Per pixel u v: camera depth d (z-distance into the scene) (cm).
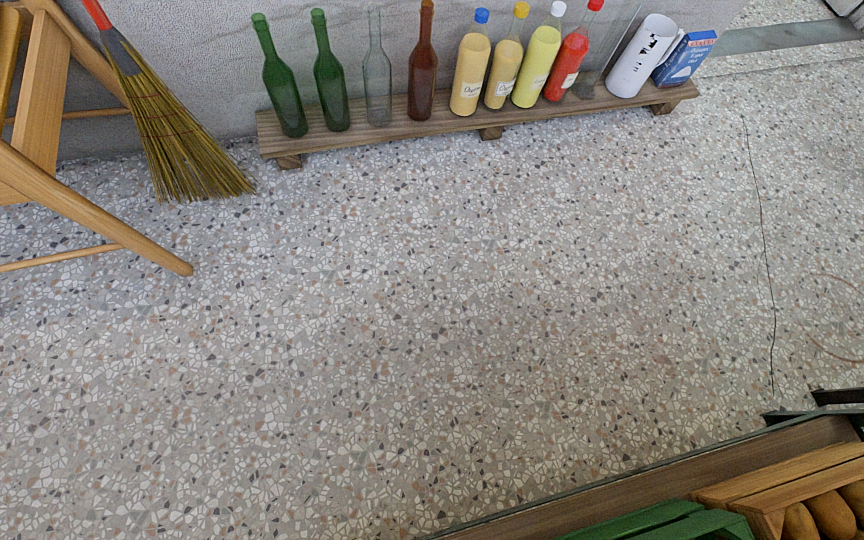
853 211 117.7
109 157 104.1
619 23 105.4
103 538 72.6
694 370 94.4
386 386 87.2
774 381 94.9
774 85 136.9
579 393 90.0
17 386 81.2
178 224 98.2
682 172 118.1
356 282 96.1
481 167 112.8
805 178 121.2
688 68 111.9
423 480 80.6
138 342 86.5
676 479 70.2
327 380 86.6
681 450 87.0
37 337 85.2
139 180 102.1
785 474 66.0
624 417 88.7
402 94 108.5
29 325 86.0
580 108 112.0
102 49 79.7
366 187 107.0
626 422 88.3
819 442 74.8
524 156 115.6
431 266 99.4
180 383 84.0
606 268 103.3
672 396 91.5
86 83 85.3
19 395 80.6
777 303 103.3
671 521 67.0
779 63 141.8
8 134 91.9
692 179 117.4
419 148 113.6
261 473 78.7
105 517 73.8
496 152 115.3
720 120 128.0
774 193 117.9
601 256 104.5
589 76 117.4
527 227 106.2
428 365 89.7
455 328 93.6
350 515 77.1
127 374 83.8
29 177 55.2
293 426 82.5
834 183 121.4
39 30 64.9
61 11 69.0
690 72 113.8
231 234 98.3
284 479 78.6
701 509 62.1
